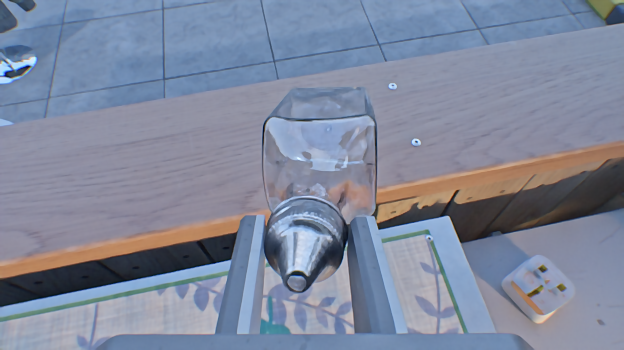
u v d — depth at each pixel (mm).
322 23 1981
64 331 320
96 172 374
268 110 410
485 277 417
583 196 556
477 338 89
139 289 336
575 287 410
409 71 435
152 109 413
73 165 379
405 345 87
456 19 1984
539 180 471
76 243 338
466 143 385
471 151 380
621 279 414
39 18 2039
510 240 438
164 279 342
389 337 88
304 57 1862
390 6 2041
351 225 147
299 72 1813
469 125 396
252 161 378
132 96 1753
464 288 334
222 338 86
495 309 401
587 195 556
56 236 342
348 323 320
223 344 85
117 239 340
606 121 396
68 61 1872
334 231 136
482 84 424
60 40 1950
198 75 1814
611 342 383
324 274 142
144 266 442
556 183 491
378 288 116
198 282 338
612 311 398
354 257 137
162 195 361
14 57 1880
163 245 363
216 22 1998
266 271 342
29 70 1837
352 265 141
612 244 434
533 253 430
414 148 383
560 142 384
